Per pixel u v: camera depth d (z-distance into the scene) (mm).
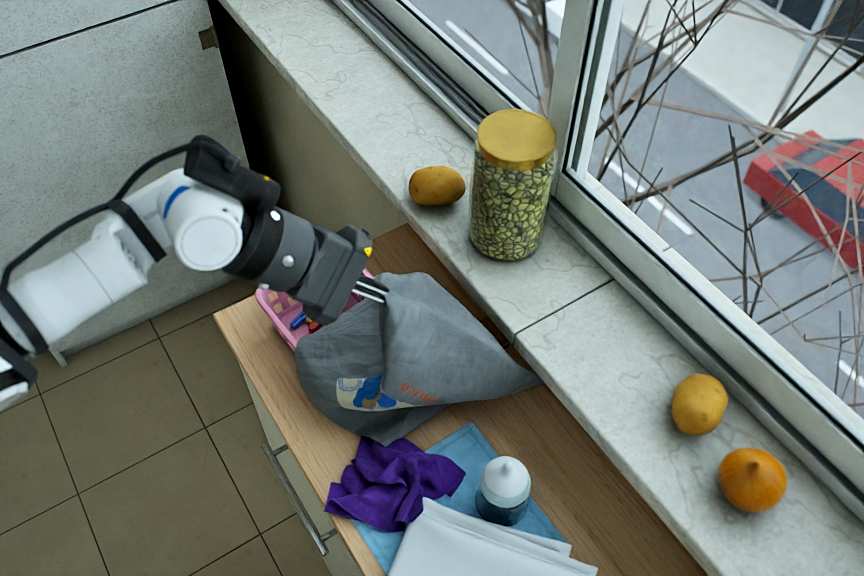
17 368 726
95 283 747
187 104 1716
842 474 865
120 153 1706
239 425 1980
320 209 1948
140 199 794
